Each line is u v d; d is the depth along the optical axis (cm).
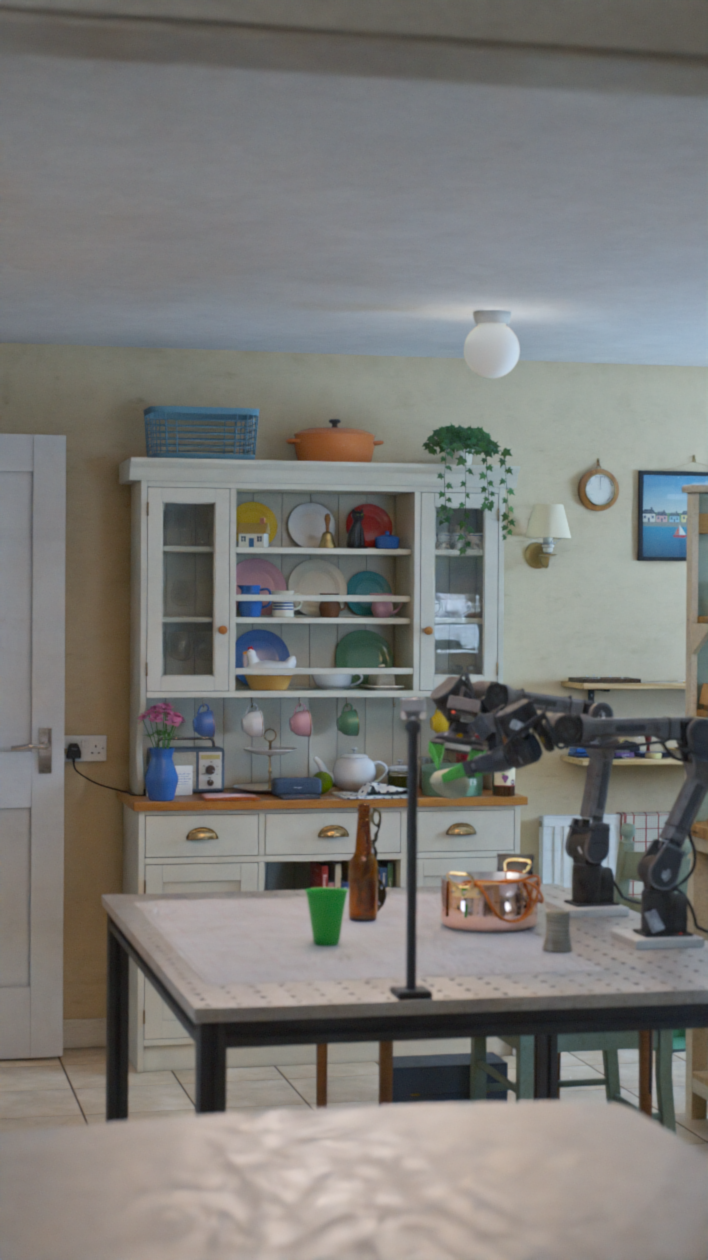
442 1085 570.2
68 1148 204.0
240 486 688.5
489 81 214.7
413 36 200.7
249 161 405.6
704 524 616.6
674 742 754.4
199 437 714.1
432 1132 211.2
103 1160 199.8
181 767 688.1
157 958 396.2
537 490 741.4
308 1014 352.6
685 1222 181.6
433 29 200.7
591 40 204.3
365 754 725.8
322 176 419.5
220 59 206.7
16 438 682.8
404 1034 357.5
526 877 439.9
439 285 564.2
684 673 754.9
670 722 415.7
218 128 377.2
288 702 719.4
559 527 724.2
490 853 695.0
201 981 372.8
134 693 695.9
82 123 374.0
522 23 202.7
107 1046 478.5
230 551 688.2
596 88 217.3
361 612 720.5
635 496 749.7
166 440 682.8
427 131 378.4
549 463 742.3
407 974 360.1
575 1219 182.2
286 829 679.4
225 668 688.3
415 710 358.4
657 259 518.6
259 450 718.8
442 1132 211.2
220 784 697.9
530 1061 526.4
